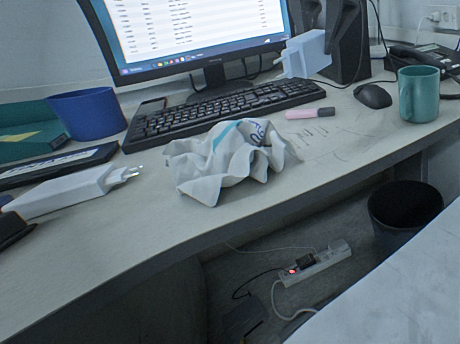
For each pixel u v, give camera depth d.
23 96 0.613
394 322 0.259
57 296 0.229
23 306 0.229
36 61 0.621
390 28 1.193
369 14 1.268
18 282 0.249
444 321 0.256
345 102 0.658
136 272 0.242
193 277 0.744
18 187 0.379
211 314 0.793
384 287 0.303
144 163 0.411
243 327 0.734
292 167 0.415
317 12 0.397
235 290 0.865
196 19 0.658
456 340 0.238
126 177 0.353
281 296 0.853
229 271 0.938
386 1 1.201
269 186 0.369
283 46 0.829
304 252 1.058
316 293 0.871
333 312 0.271
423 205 1.062
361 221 1.242
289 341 0.243
